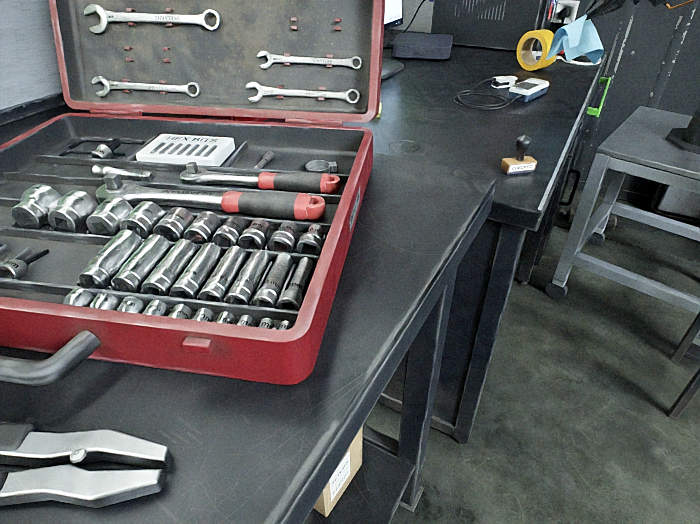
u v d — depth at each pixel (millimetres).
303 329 307
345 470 855
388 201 547
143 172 556
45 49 839
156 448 277
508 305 1610
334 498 856
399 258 455
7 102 810
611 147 1289
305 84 629
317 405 319
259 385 333
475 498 1074
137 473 265
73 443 280
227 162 576
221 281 377
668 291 1352
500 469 1130
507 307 1602
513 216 743
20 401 322
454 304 933
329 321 385
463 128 1000
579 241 1467
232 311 365
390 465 937
